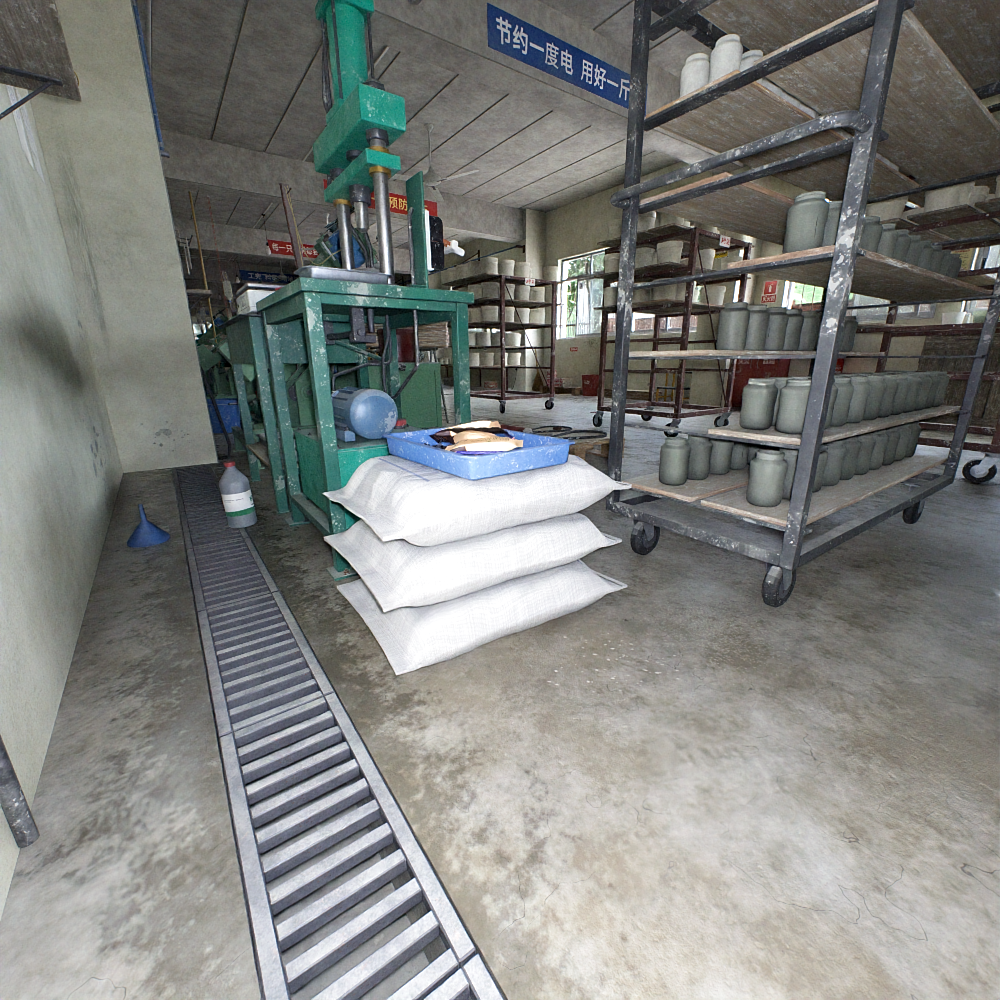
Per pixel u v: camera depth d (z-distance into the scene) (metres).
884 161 1.600
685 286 3.574
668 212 1.294
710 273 1.112
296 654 1.038
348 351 1.986
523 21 3.564
